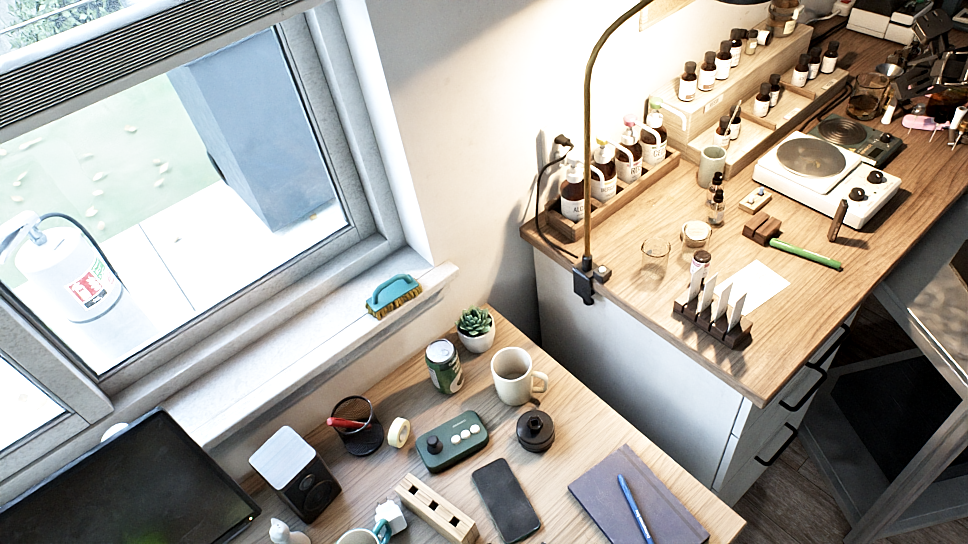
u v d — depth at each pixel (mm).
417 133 1073
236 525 932
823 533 1697
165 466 780
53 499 694
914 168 1369
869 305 2197
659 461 1139
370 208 1277
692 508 1074
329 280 1250
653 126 1373
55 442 1032
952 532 1661
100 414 1062
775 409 1306
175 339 1128
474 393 1286
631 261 1276
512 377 1295
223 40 802
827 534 1694
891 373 1733
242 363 1170
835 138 1425
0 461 984
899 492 1371
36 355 935
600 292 1259
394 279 1200
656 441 1478
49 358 951
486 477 1148
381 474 1185
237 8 793
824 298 1155
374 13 901
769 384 1046
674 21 1405
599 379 1538
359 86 1065
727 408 1164
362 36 951
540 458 1171
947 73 1057
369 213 1285
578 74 1277
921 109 1384
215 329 1176
